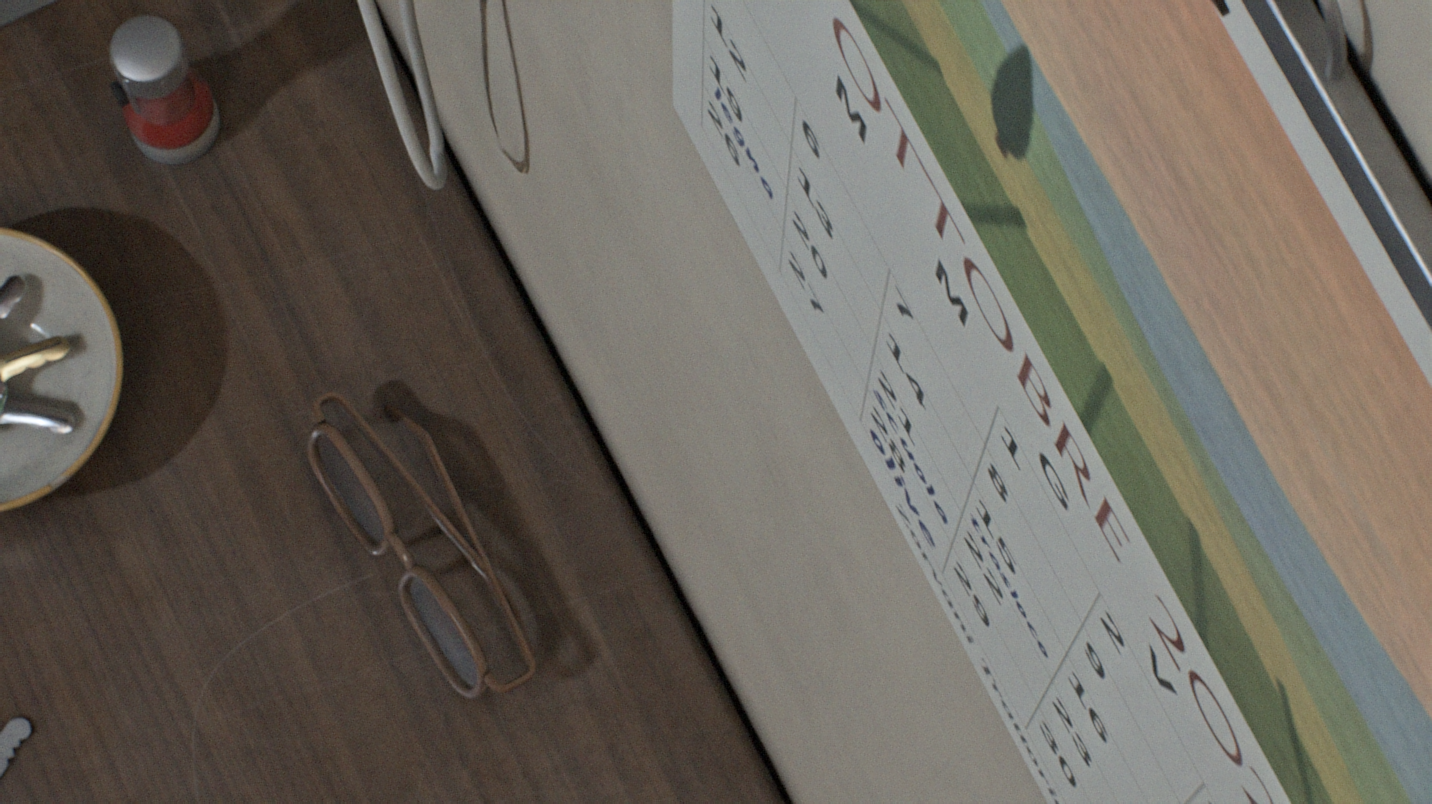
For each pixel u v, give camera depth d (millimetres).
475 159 1493
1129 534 658
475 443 1526
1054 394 662
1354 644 550
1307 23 444
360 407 1529
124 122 1556
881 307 779
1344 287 473
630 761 1498
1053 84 561
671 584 1519
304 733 1500
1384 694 547
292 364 1533
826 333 859
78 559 1515
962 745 1002
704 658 1508
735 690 1511
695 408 1203
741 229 905
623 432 1450
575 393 1559
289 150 1553
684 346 1156
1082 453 663
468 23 1295
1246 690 629
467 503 1521
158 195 1549
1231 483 573
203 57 1562
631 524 1520
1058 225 600
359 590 1513
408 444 1526
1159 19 494
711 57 831
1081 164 568
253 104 1558
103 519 1518
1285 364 514
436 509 1492
